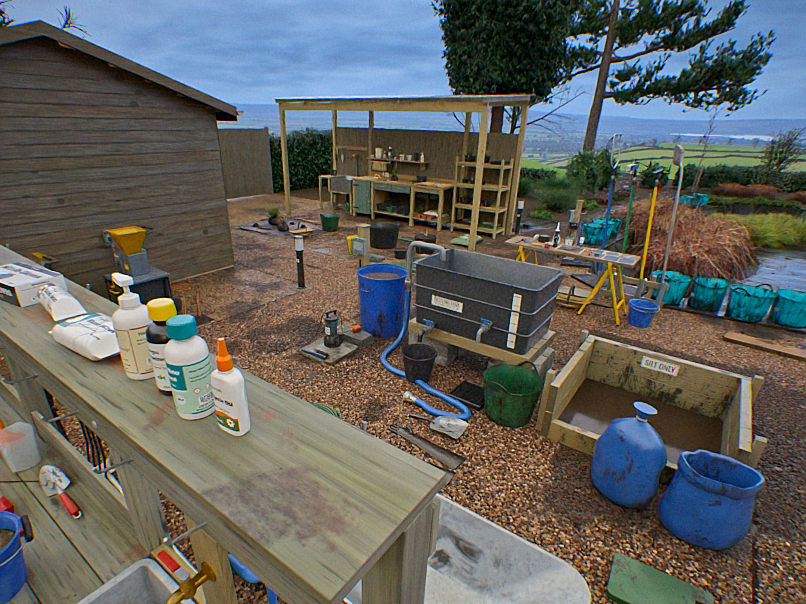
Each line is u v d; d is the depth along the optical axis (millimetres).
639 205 10430
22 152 4450
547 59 10803
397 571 580
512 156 8630
